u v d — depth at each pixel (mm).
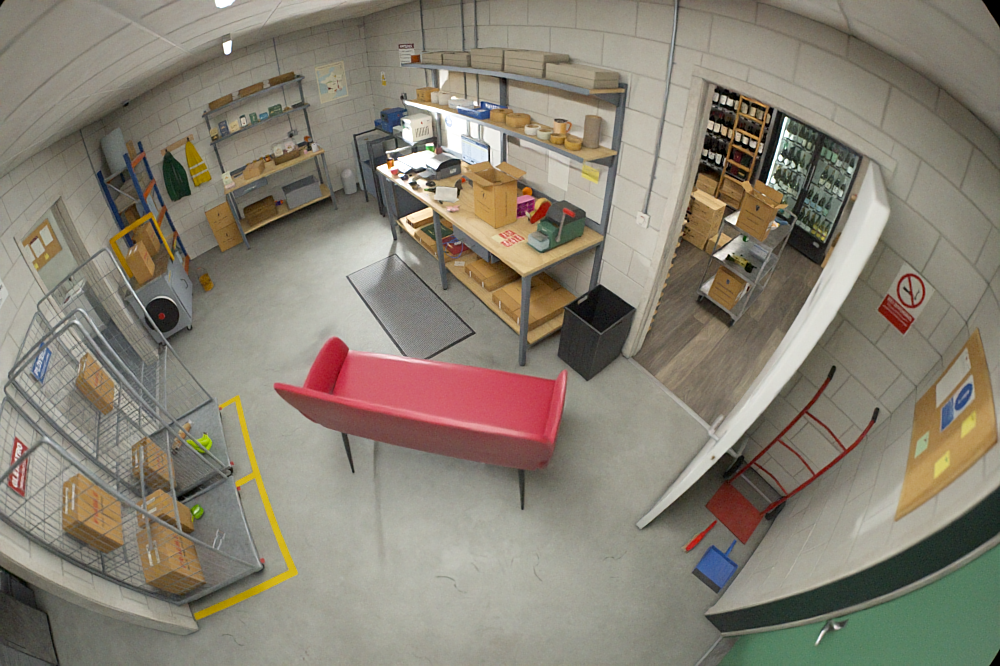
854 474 1187
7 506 401
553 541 1977
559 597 1743
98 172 2122
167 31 717
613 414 2556
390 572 1847
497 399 2006
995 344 370
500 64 2028
